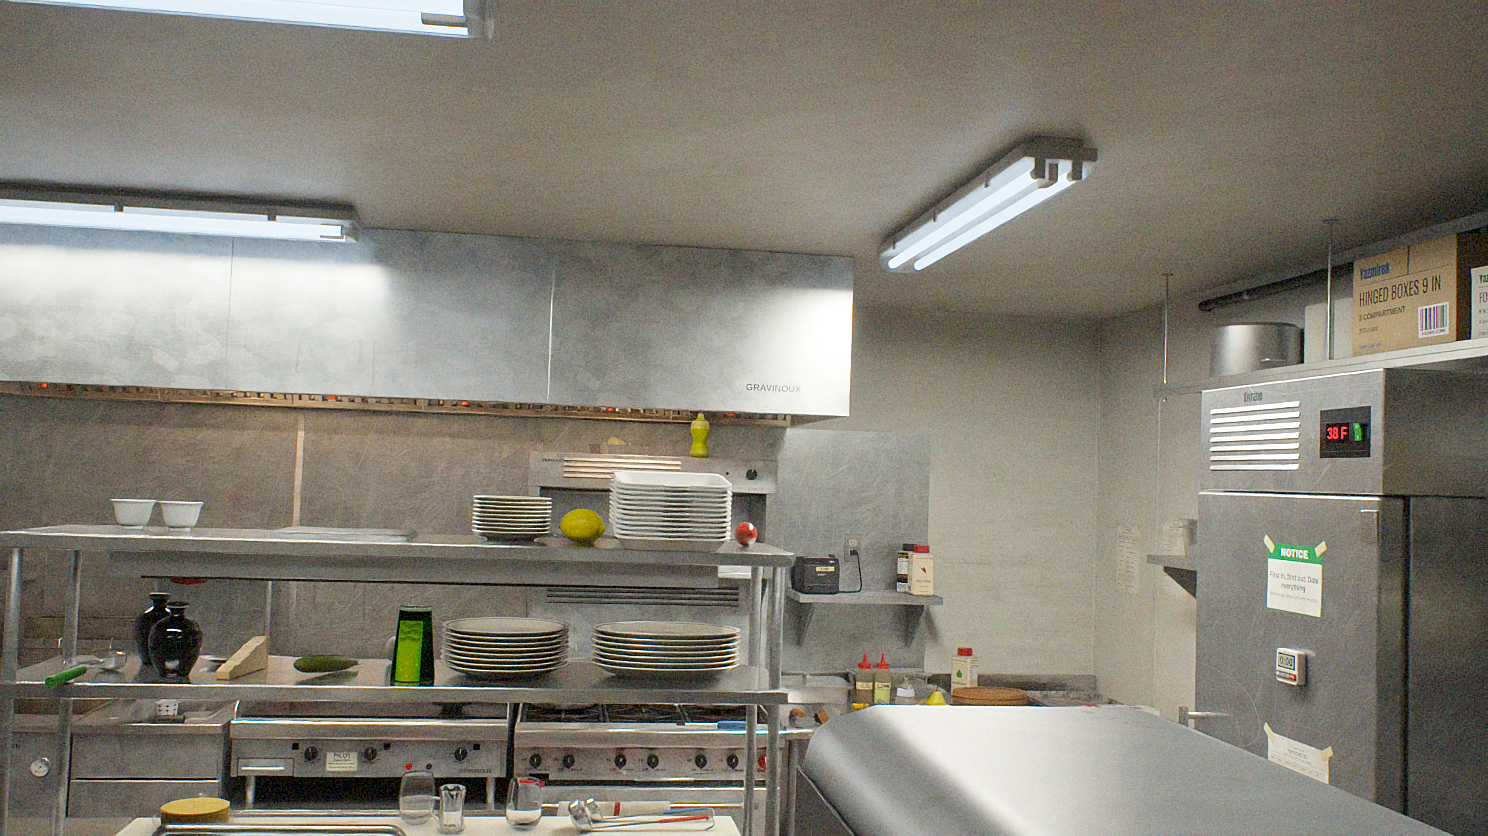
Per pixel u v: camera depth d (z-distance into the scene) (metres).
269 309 3.847
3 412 4.796
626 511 2.518
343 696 2.467
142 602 4.837
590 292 3.988
